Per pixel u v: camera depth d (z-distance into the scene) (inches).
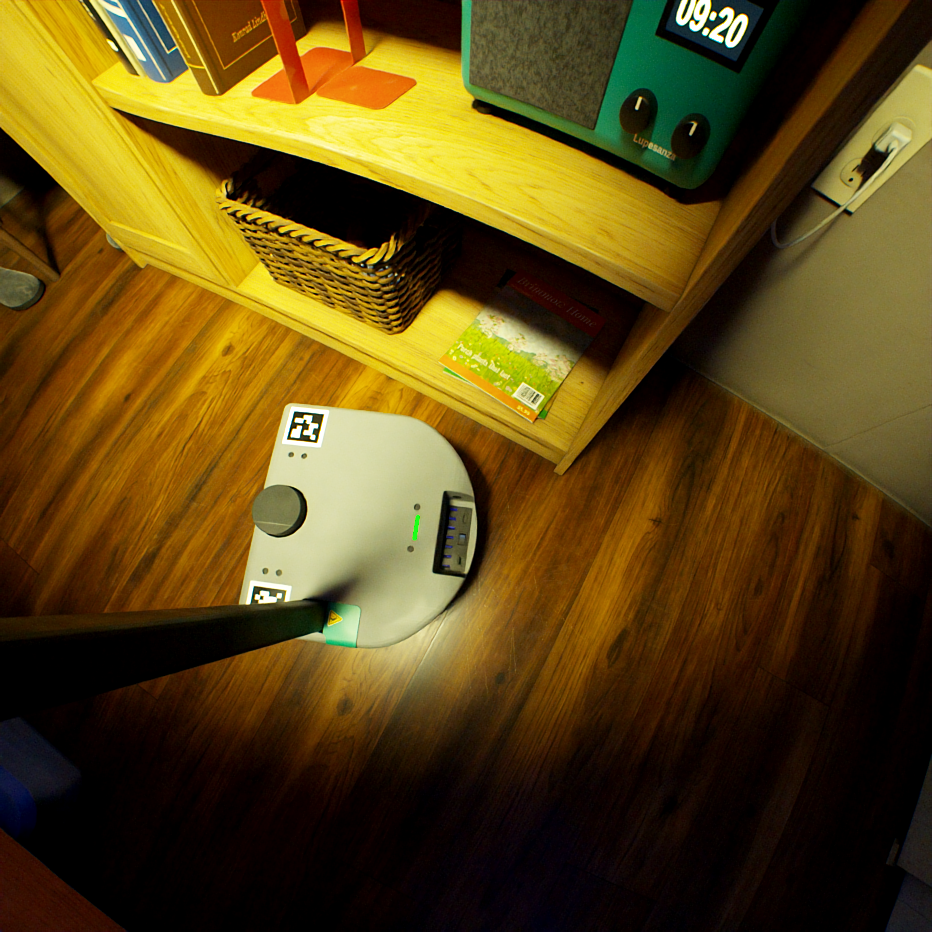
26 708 4.16
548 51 7.88
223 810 19.93
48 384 23.87
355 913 19.42
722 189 10.83
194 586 22.19
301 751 20.96
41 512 22.14
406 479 17.88
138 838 19.06
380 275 17.36
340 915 19.32
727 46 6.23
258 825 19.95
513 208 9.90
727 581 24.66
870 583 25.47
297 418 18.09
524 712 22.28
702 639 23.82
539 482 24.98
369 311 20.67
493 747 21.79
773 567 25.09
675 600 24.17
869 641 24.63
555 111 9.34
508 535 24.18
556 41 7.58
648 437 26.17
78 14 9.70
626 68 7.56
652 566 24.47
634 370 12.92
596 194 10.26
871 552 25.94
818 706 23.51
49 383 23.89
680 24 6.26
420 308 22.90
